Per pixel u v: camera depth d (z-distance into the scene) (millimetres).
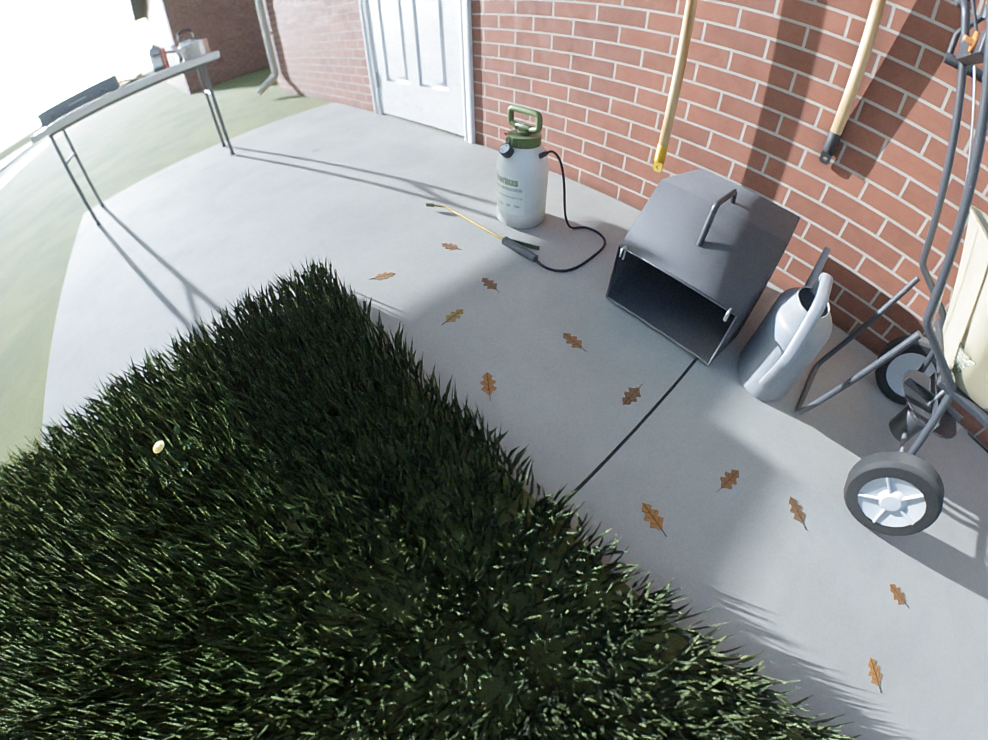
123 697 402
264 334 945
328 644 501
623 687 458
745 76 852
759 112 886
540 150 1159
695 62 938
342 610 591
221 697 428
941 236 625
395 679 517
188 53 1546
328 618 545
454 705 491
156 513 606
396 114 2317
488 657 499
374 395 802
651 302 1073
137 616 477
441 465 779
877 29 482
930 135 534
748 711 432
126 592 519
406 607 599
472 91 1717
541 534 684
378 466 779
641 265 1167
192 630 486
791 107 804
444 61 1740
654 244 908
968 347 399
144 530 590
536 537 649
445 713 482
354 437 789
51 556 508
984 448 731
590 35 1131
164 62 1573
